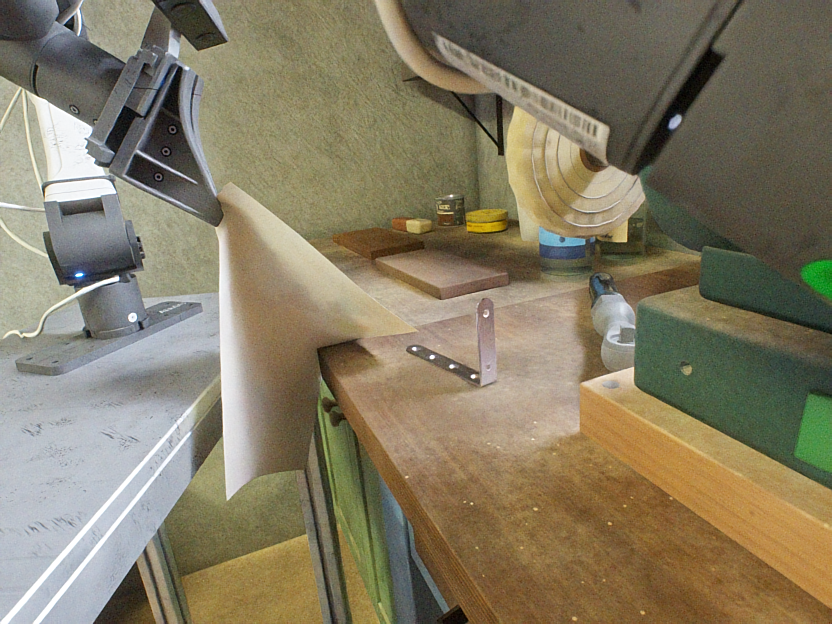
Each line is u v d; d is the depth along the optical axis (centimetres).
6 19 34.9
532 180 42.7
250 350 53.3
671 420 32.1
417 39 10.1
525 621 24.6
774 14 6.0
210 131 124.2
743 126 6.6
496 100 136.0
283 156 131.7
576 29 7.2
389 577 103.9
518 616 24.9
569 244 78.7
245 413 51.4
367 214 143.5
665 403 33.8
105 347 56.6
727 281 30.4
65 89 39.5
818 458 24.1
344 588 92.6
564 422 40.4
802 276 7.8
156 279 128.1
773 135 6.5
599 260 91.9
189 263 129.9
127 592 145.6
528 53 8.0
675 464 30.7
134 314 60.1
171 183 43.4
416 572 57.7
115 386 48.7
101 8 110.8
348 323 55.9
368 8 130.2
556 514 31.1
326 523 85.3
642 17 6.7
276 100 127.8
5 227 59.6
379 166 141.3
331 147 135.4
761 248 7.9
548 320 61.1
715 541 28.1
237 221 47.0
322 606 90.8
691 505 30.2
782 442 26.5
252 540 155.8
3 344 63.5
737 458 28.1
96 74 39.6
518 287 81.2
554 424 40.3
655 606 24.8
